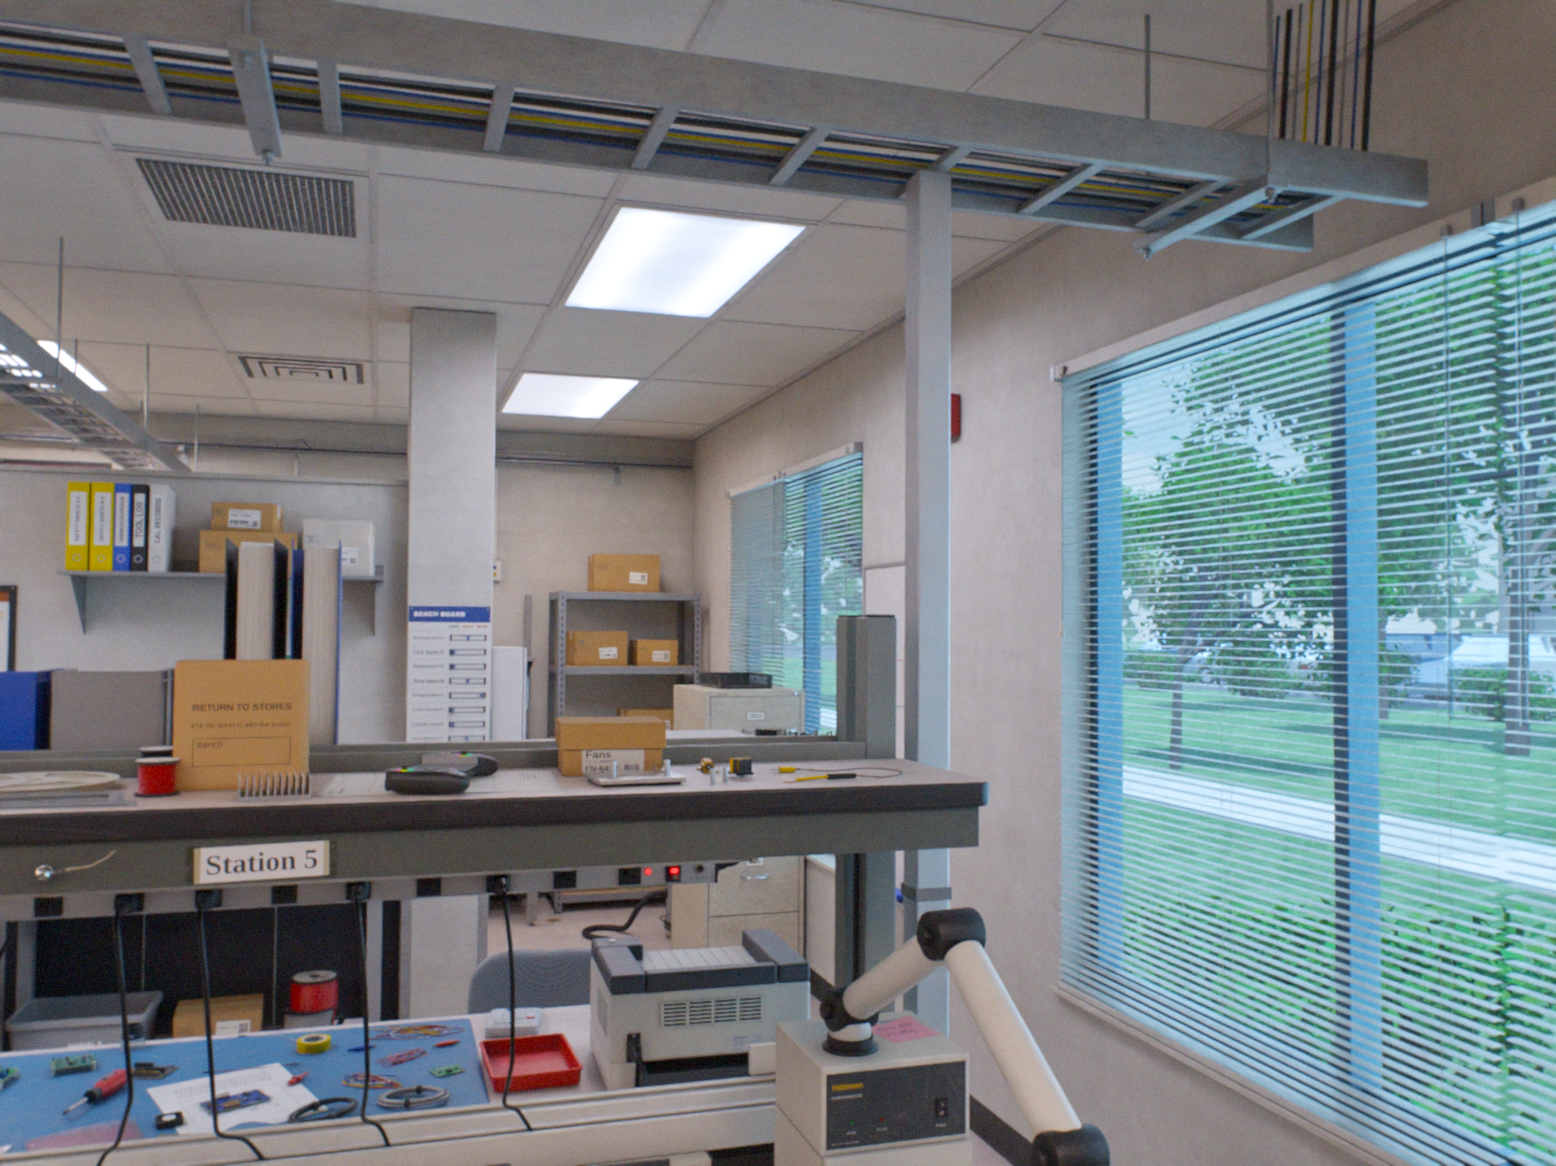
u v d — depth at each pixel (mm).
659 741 1694
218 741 1513
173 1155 1705
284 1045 2399
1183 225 2243
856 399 5242
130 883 1356
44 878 1318
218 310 4725
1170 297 3165
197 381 6119
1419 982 2357
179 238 3843
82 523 4129
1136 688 3244
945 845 1640
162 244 3892
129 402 6694
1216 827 2931
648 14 2414
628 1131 1801
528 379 5992
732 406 6707
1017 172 2105
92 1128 1999
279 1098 2130
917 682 2000
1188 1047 3017
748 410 6778
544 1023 2549
